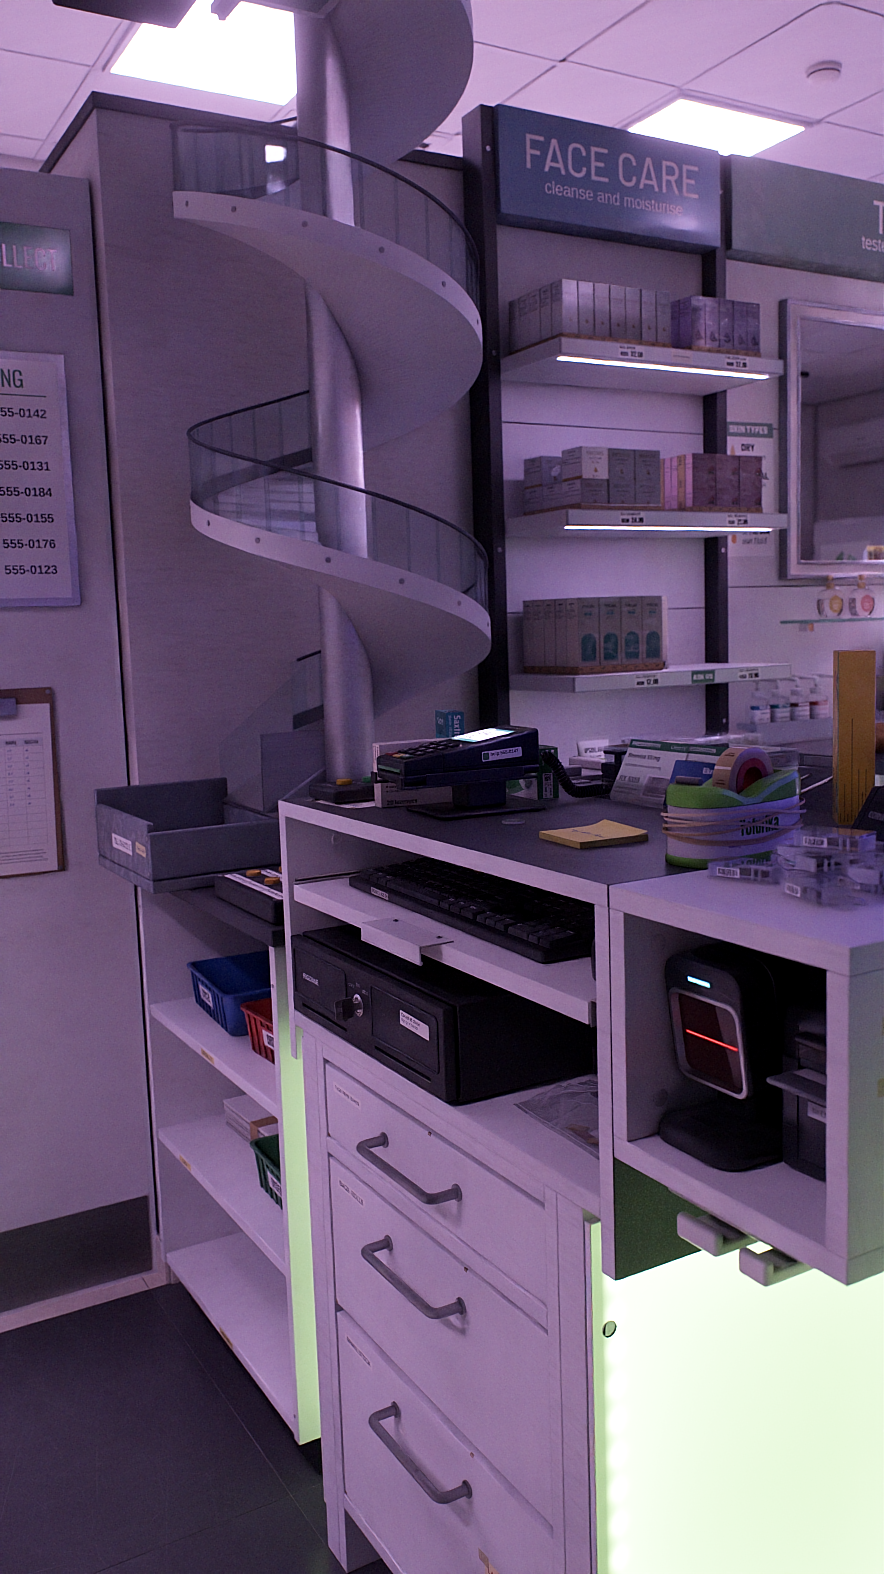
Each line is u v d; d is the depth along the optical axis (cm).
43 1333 221.0
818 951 81.1
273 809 210.5
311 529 206.8
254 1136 213.7
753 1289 117.3
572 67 384.0
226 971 223.6
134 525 221.1
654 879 101.6
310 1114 158.8
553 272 255.8
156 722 226.2
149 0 171.7
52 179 213.9
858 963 79.3
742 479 257.1
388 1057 135.8
